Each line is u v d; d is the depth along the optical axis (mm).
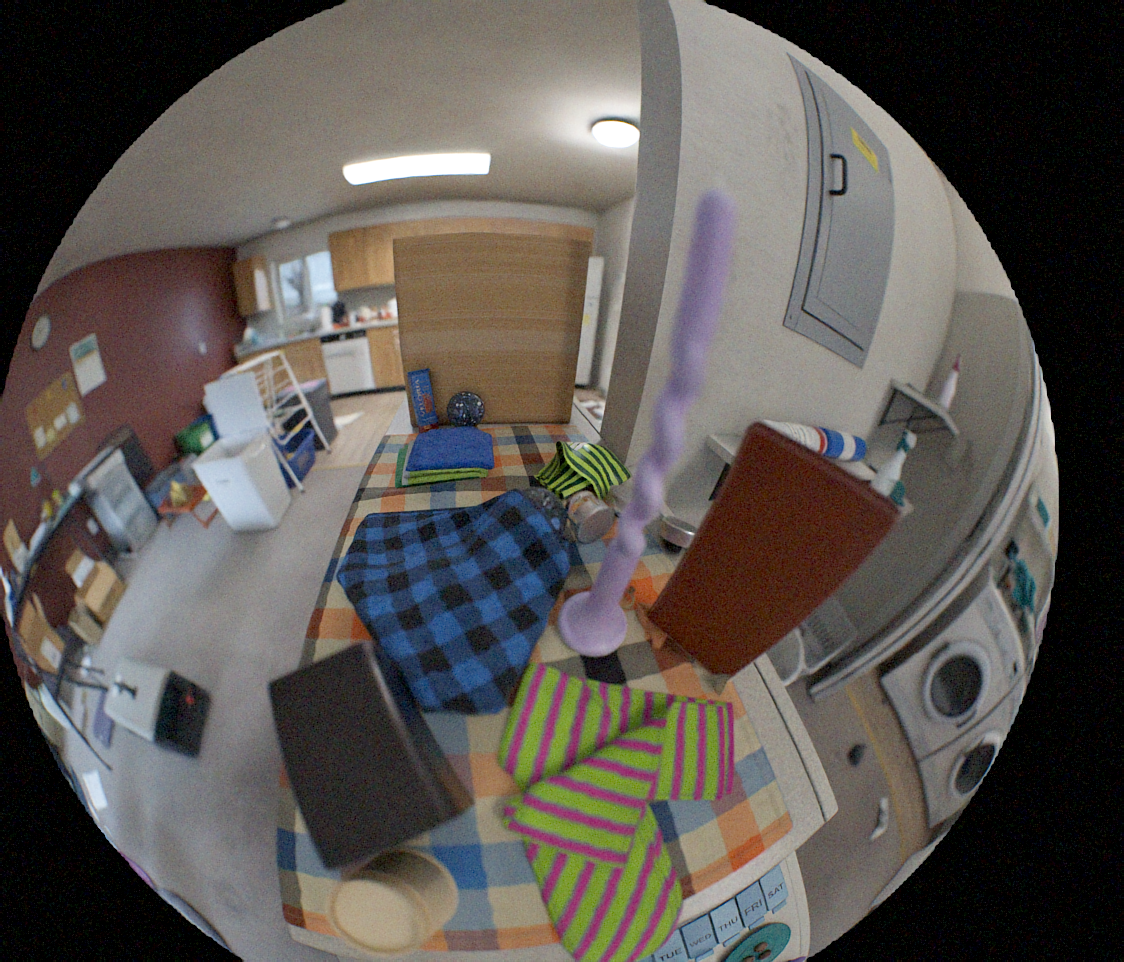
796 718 154
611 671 207
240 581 1175
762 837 88
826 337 326
